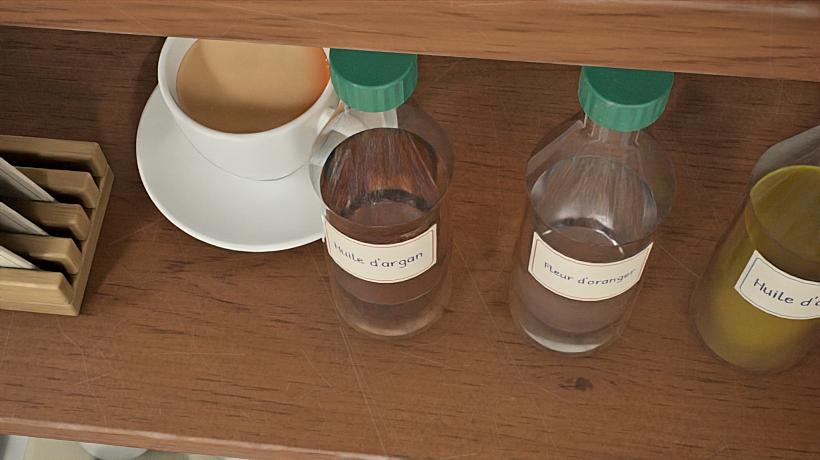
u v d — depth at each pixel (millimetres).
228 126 519
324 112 512
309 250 559
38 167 564
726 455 502
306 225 550
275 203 563
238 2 225
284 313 544
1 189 528
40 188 525
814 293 436
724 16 212
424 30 226
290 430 516
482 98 596
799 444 503
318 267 554
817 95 588
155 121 581
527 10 217
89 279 557
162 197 558
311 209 558
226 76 532
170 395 527
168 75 522
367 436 513
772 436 505
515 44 227
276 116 521
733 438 506
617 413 513
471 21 222
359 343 535
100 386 530
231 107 524
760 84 593
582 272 444
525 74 602
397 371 527
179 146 579
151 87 609
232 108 524
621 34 220
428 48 231
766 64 223
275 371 530
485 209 565
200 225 551
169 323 544
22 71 618
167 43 525
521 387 521
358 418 518
